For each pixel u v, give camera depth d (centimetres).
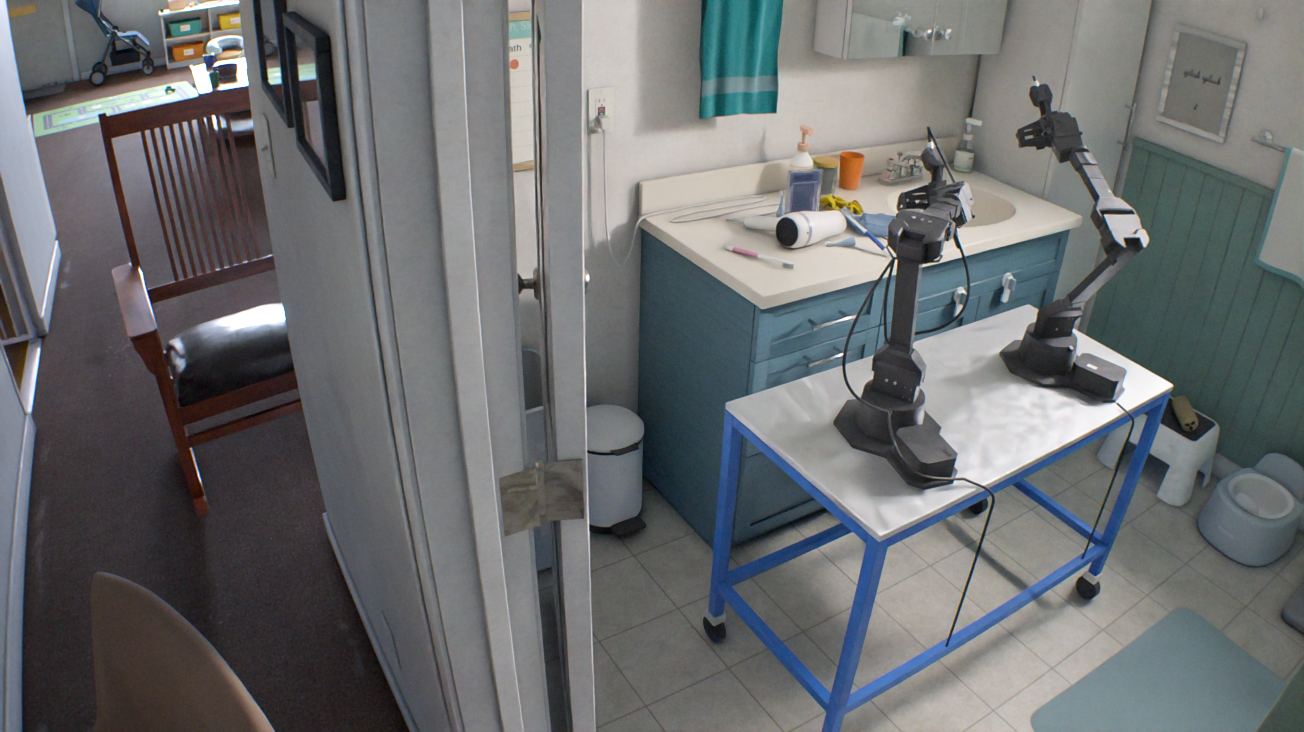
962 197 166.7
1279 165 230.2
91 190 489.3
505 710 113.8
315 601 215.3
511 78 193.8
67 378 300.7
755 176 242.7
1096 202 167.7
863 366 193.1
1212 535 241.6
